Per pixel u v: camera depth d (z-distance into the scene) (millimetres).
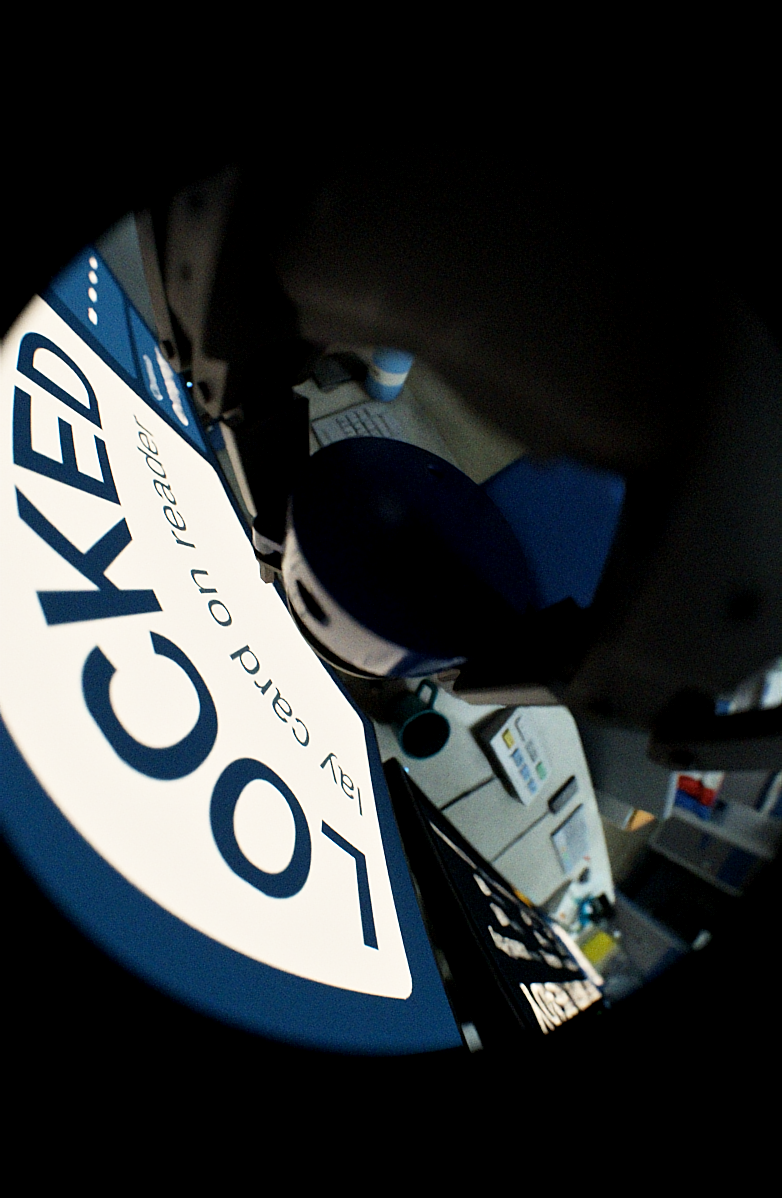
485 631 54
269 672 118
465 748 450
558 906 506
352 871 64
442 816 266
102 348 55
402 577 50
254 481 60
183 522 103
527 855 507
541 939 152
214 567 118
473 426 1374
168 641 61
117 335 69
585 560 377
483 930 86
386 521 55
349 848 74
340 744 145
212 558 120
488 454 1392
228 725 66
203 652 75
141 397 92
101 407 55
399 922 56
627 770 505
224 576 125
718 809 1899
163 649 57
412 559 53
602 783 603
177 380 177
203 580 100
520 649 52
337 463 57
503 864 481
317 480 52
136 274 147
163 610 65
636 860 2348
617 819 706
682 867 2293
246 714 79
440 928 85
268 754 76
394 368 343
